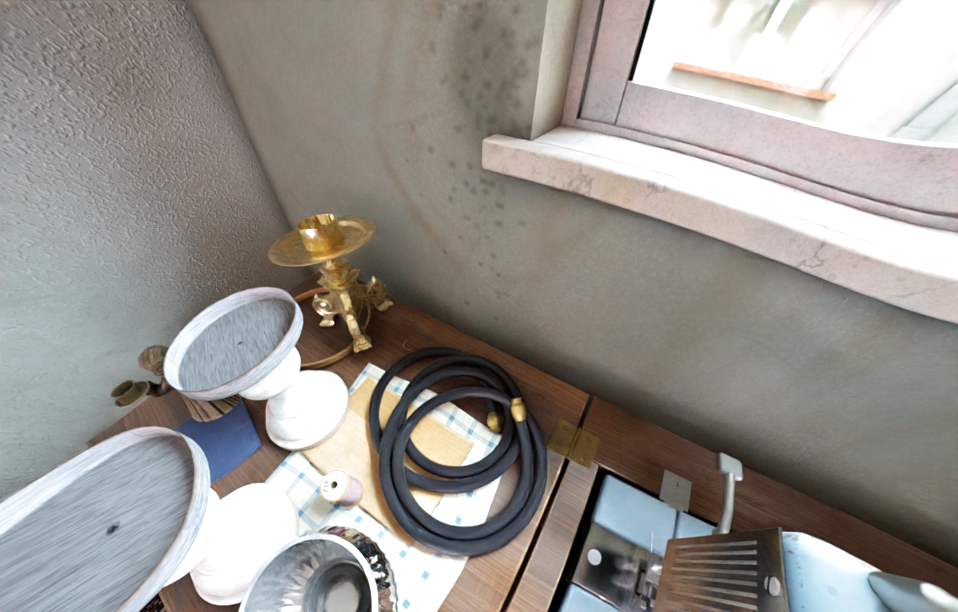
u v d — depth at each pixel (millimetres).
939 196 199
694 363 336
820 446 307
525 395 387
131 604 117
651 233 267
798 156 232
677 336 325
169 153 419
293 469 304
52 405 398
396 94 305
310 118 399
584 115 309
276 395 272
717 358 314
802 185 238
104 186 366
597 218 286
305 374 333
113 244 398
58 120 317
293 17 295
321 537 211
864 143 202
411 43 258
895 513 309
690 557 165
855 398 250
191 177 463
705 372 335
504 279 415
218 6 338
